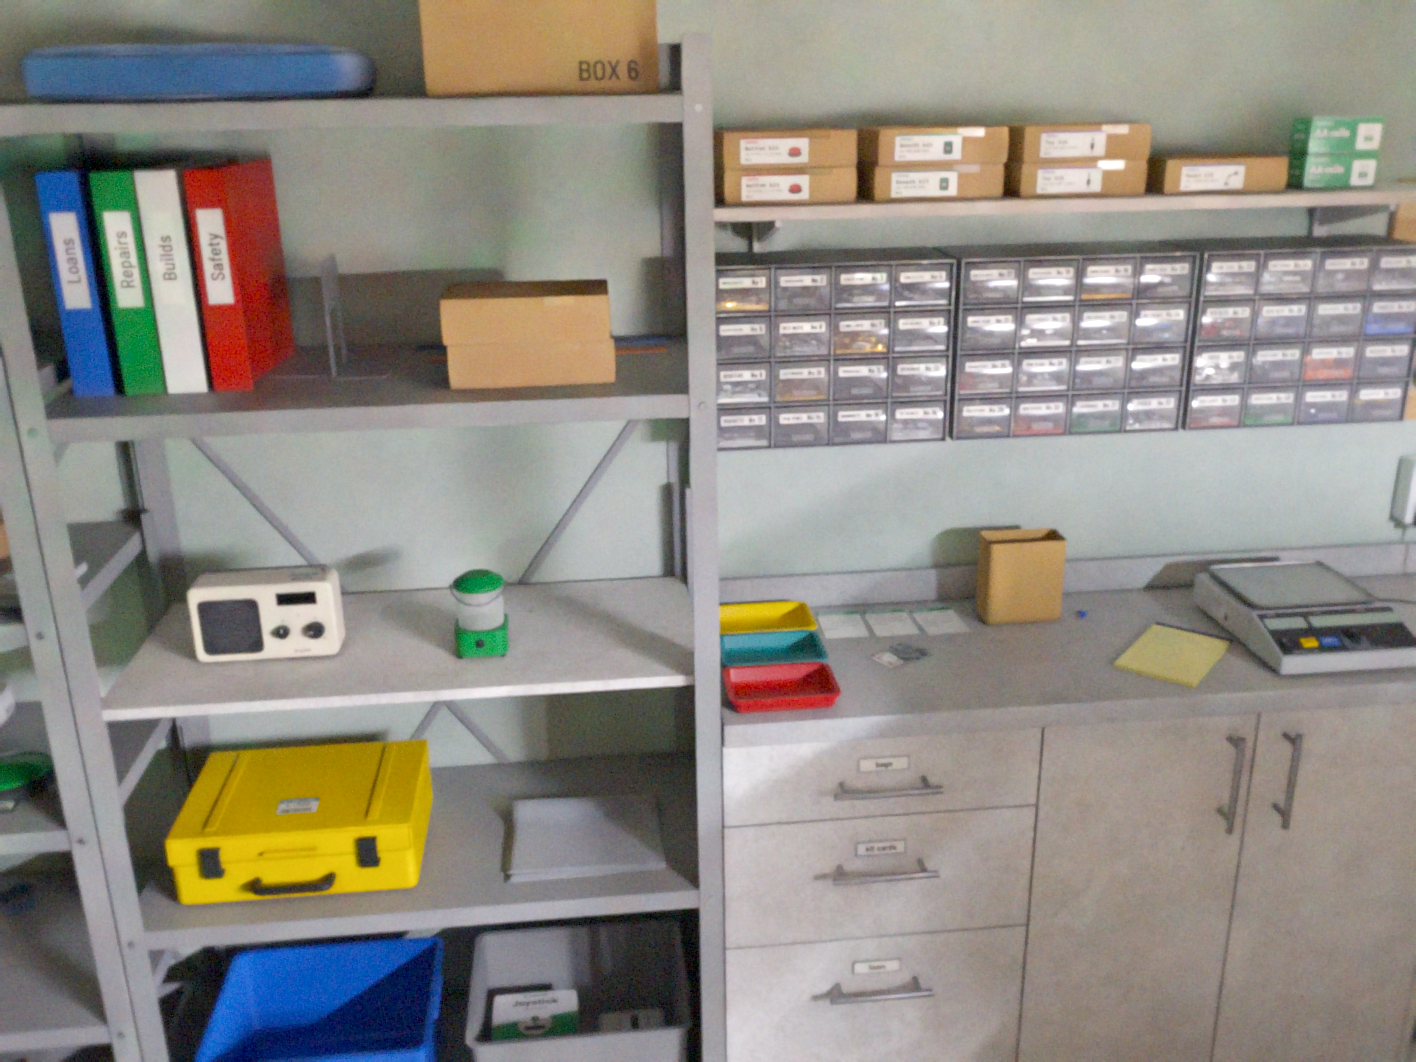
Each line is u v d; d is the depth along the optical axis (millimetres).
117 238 1697
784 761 1957
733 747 1906
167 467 2118
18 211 1969
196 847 1925
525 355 1765
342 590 2217
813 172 1897
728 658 2105
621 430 2184
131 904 1883
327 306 1822
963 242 2141
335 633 1944
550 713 2343
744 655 2116
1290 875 2130
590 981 2416
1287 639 2029
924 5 2012
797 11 1995
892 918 2073
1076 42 2055
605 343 1776
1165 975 2171
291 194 2003
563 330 1753
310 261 2039
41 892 2274
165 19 1904
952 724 1932
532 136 2013
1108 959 2147
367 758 2141
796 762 1959
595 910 1975
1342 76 2118
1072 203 1915
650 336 2113
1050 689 1990
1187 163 1951
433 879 2020
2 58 1898
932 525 2303
